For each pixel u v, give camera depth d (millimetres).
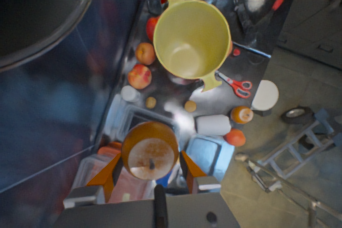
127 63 423
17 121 181
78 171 390
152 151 122
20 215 241
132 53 434
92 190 80
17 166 203
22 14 74
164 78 473
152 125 134
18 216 237
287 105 1372
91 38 260
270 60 1333
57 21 81
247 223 1467
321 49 1074
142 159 120
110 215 63
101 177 97
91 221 60
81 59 254
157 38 274
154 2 452
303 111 1191
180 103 481
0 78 149
